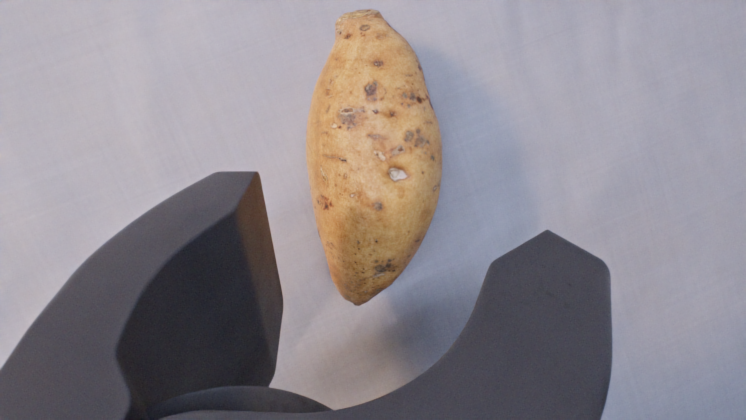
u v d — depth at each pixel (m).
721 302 0.257
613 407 0.256
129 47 0.199
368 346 0.231
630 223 0.243
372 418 0.072
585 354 0.084
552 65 0.226
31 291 0.205
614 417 0.257
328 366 0.229
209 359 0.123
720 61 0.239
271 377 0.161
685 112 0.239
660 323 0.253
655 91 0.236
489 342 0.083
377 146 0.171
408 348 0.234
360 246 0.178
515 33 0.222
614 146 0.236
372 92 0.171
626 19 0.229
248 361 0.143
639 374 0.256
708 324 0.258
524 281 0.099
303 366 0.228
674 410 0.262
